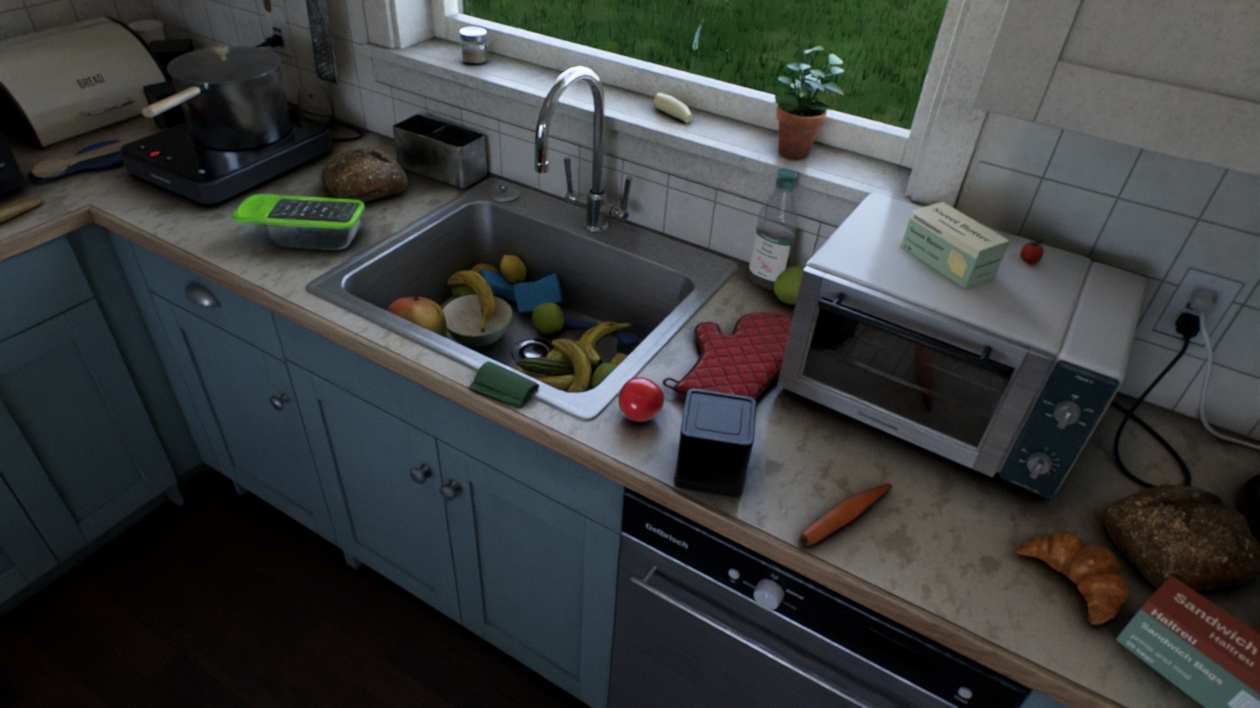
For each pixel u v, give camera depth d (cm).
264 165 173.3
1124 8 82.3
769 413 126.7
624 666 151.1
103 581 200.6
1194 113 83.2
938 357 133.9
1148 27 82.0
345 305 142.7
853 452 120.9
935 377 129.7
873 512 111.9
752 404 112.5
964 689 104.0
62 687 179.2
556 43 172.9
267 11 187.3
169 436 207.1
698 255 162.0
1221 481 120.0
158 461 205.8
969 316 106.6
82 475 189.6
